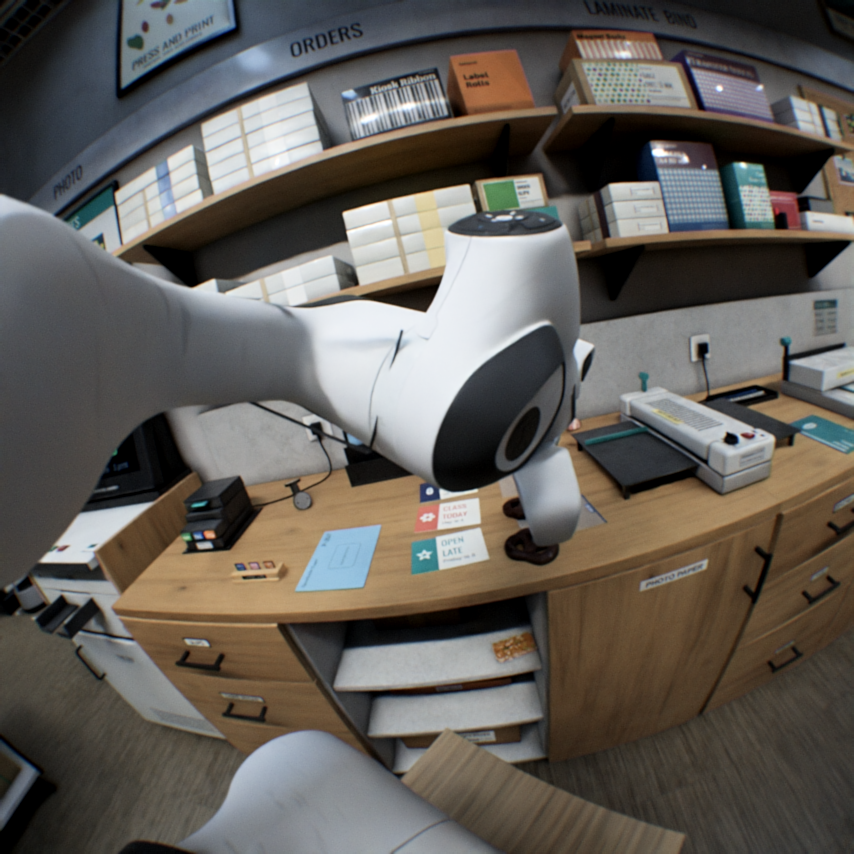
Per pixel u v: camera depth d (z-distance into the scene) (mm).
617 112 601
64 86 711
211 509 876
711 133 652
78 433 63
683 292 949
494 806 316
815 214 632
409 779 379
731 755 562
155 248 808
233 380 179
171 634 610
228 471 1194
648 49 539
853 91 496
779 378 938
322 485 1070
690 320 960
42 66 645
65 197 865
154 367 126
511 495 772
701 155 660
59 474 57
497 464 180
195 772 856
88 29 616
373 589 582
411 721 760
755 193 632
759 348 964
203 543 807
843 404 581
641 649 564
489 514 724
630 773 667
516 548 576
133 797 690
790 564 499
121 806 637
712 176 676
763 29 512
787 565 500
